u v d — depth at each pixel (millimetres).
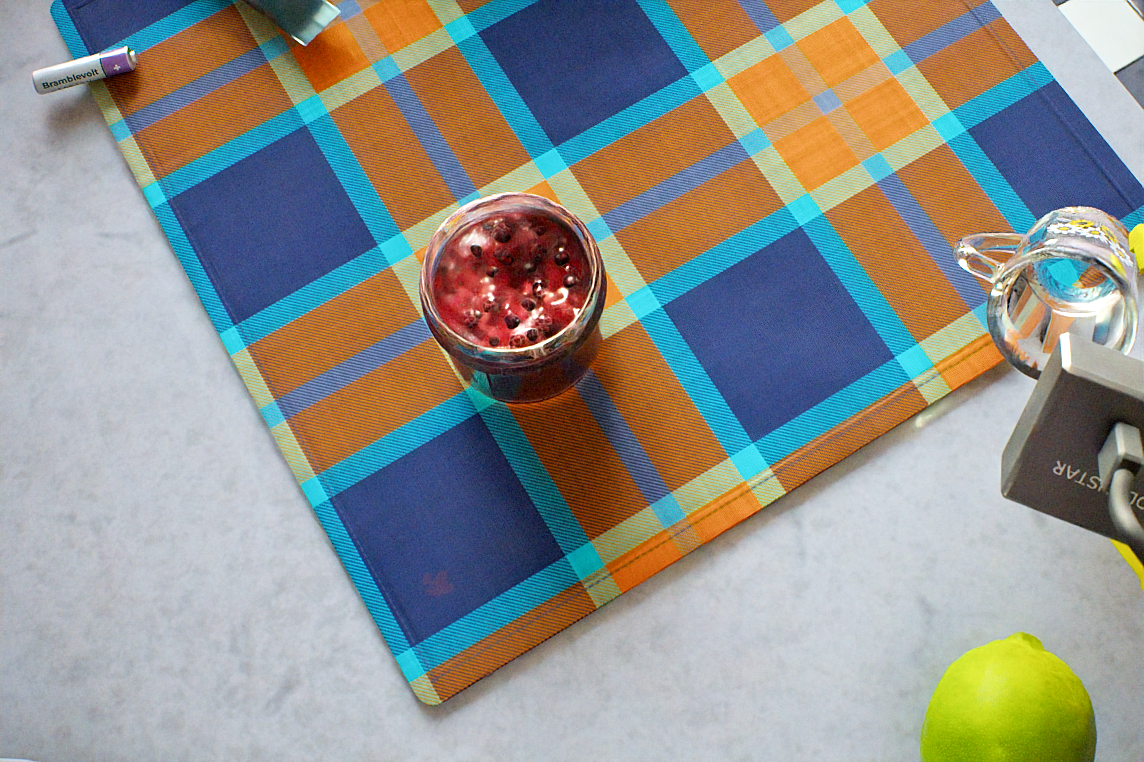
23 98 586
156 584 515
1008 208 547
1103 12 1612
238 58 583
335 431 527
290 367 536
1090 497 354
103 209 567
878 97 565
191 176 566
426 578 508
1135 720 485
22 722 499
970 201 549
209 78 581
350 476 521
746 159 558
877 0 581
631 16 582
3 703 502
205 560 517
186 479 528
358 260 550
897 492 515
